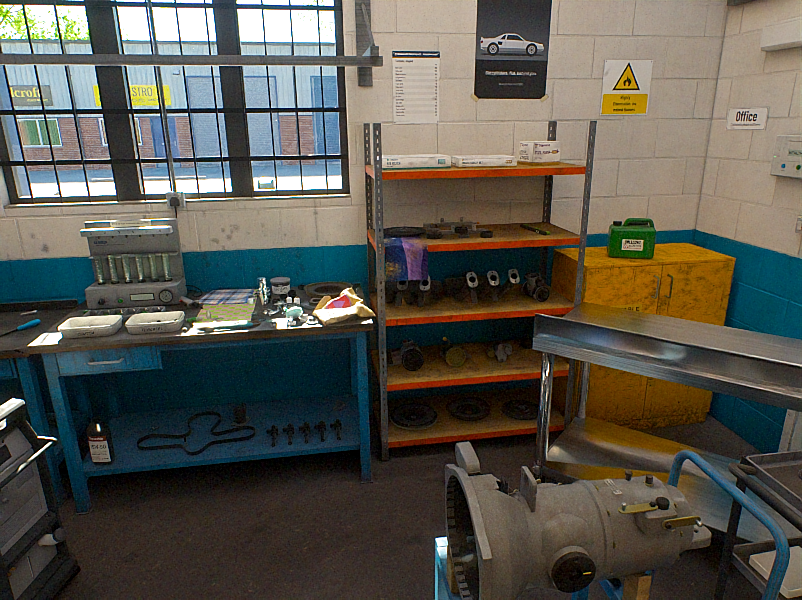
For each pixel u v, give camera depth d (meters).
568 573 1.312
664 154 3.403
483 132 3.183
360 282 3.333
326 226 3.197
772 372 1.995
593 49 3.149
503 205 3.332
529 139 3.239
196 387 3.358
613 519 1.364
